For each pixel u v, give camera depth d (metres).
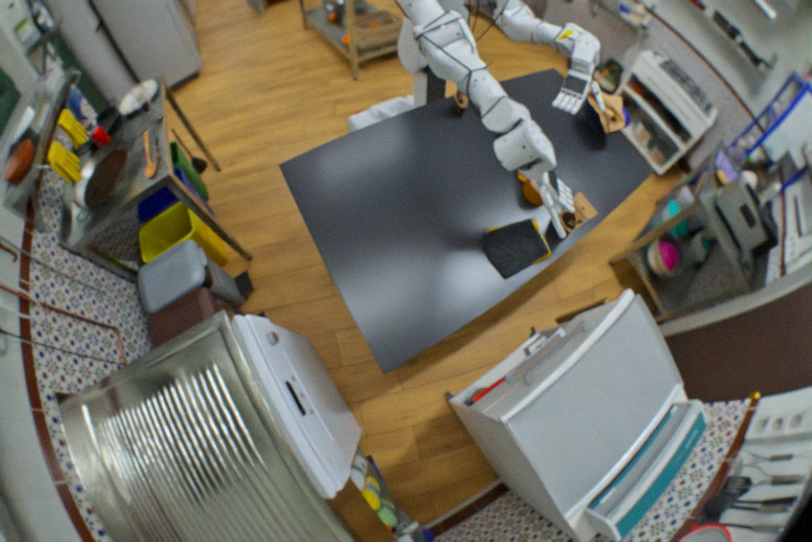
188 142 2.009
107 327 0.803
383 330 0.731
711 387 0.629
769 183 0.898
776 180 0.803
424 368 1.398
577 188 0.915
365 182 0.907
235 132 2.029
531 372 0.767
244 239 1.672
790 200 0.570
